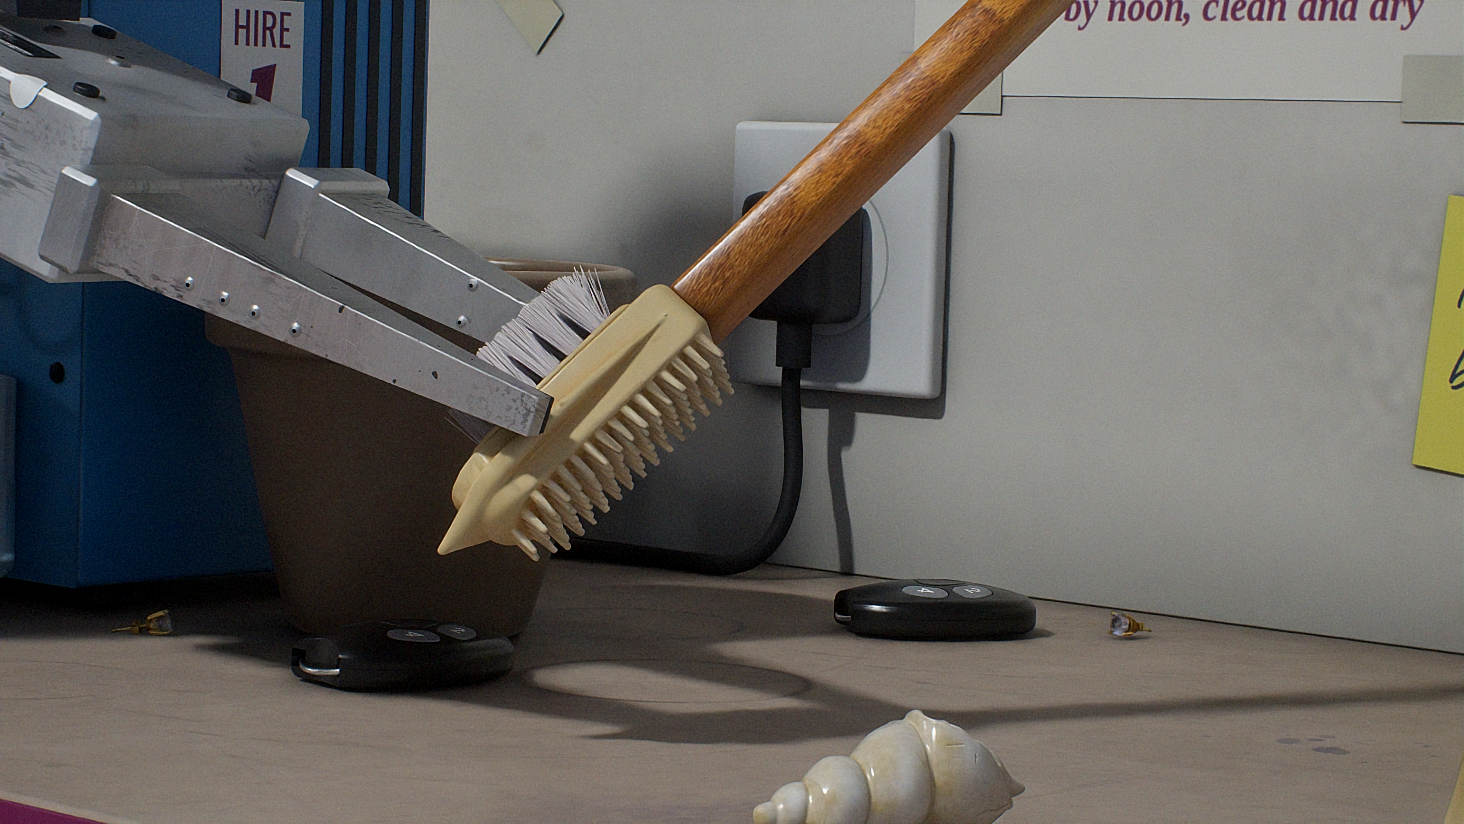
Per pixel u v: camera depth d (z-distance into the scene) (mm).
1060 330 1080
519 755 777
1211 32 1040
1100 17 1066
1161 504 1057
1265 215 1030
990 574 1100
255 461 950
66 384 976
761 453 1161
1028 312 1088
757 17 1157
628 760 775
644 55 1191
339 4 1031
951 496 1110
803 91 1145
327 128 1030
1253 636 1018
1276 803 748
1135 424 1063
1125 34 1060
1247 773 784
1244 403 1037
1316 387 1020
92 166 794
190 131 830
